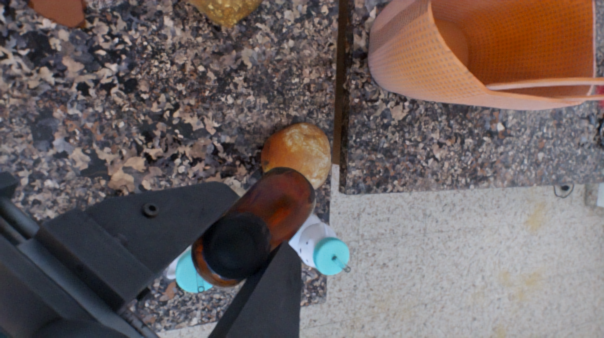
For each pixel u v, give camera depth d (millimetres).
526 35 519
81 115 396
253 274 161
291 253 178
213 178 460
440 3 510
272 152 448
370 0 510
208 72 444
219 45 445
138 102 417
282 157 441
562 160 720
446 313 1911
